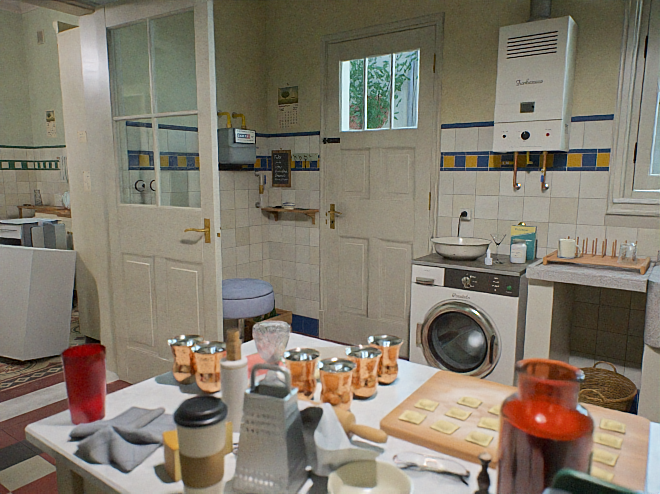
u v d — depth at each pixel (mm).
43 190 6576
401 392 1207
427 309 2852
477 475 797
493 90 3073
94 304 3706
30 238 4601
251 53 3960
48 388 3142
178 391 1209
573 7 2771
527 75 2727
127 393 1198
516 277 2533
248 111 3990
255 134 3808
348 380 1070
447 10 3180
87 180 3551
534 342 2533
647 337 2226
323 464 823
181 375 1227
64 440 990
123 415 1085
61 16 5821
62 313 3685
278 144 4125
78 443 945
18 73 6376
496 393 1158
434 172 3350
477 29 3085
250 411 817
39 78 6293
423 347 2851
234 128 3634
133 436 947
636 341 2781
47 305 3569
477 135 3156
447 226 3346
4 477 2235
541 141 2726
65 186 6236
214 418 755
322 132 3846
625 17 2618
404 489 791
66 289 3703
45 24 6049
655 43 2651
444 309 2743
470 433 975
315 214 3988
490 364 2632
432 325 2815
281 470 801
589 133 2791
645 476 848
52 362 3568
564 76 2624
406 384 1252
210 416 751
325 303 4048
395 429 997
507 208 3102
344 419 971
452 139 3254
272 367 816
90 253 3652
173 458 850
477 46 3098
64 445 972
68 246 5241
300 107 3955
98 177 3202
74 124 3564
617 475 849
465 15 3118
